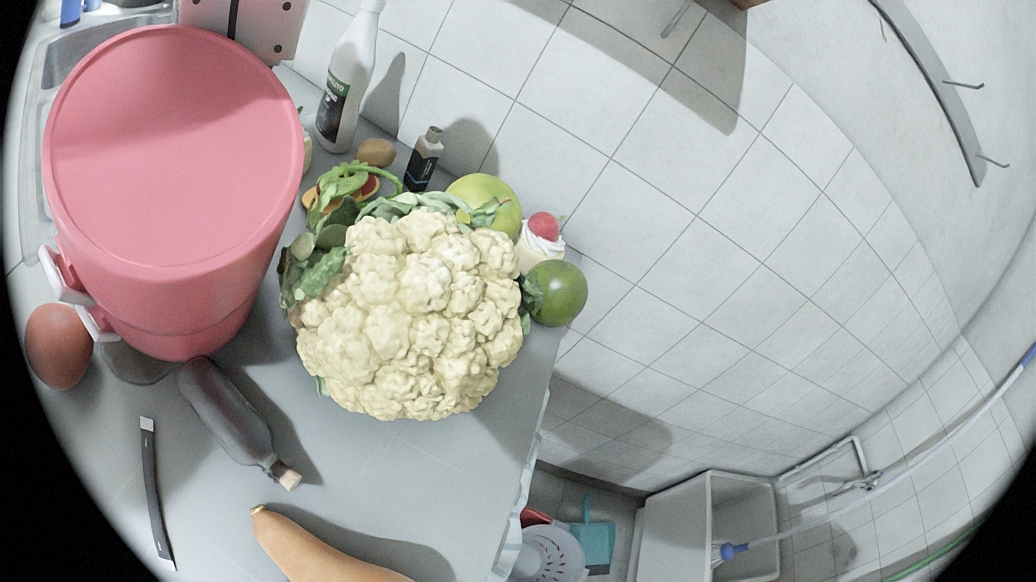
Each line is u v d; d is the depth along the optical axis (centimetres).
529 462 30.6
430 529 14.0
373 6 32.3
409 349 14.6
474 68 44.5
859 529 29.3
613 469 82.2
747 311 50.3
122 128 5.7
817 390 54.9
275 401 15.5
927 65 26.0
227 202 10.1
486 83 45.0
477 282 17.3
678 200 45.8
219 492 7.4
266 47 15.4
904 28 25.7
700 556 46.9
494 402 25.8
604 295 54.6
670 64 39.0
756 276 47.5
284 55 16.8
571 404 69.3
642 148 44.1
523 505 26.7
